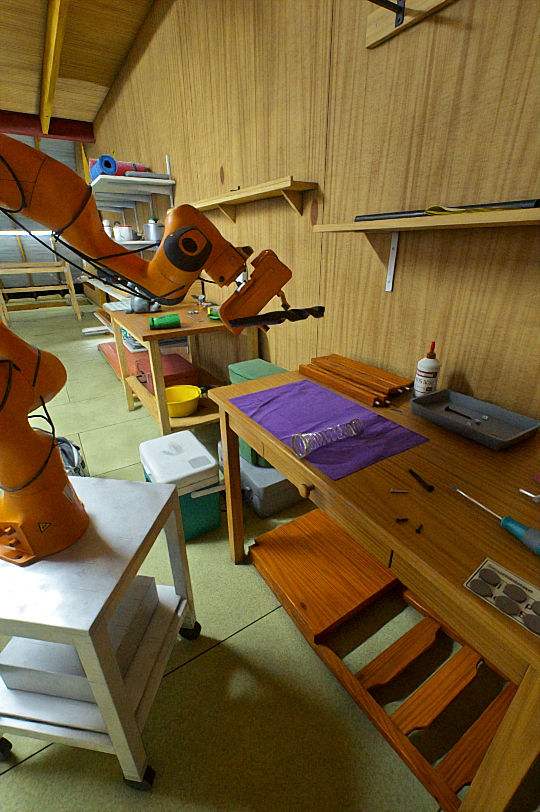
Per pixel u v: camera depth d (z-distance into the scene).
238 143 1.721
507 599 0.456
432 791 0.758
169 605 1.017
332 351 1.482
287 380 1.211
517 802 0.803
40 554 0.705
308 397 1.072
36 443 0.644
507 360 0.911
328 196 1.305
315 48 1.203
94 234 0.678
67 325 5.741
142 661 0.881
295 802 0.808
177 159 2.374
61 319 6.227
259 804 0.806
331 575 1.257
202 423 1.939
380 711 0.905
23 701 0.807
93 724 0.766
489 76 0.807
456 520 0.593
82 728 0.763
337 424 0.910
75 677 0.764
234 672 1.055
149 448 1.579
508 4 0.750
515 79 0.769
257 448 1.001
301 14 1.220
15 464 0.636
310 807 0.800
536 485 0.675
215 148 1.918
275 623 1.189
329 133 1.234
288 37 1.294
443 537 0.559
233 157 1.787
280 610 1.231
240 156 1.732
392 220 0.857
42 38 2.503
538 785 0.828
